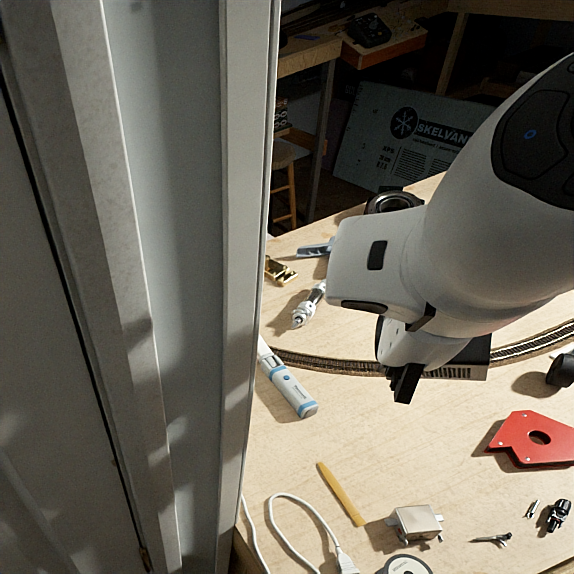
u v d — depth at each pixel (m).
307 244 1.107
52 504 0.539
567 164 0.144
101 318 0.347
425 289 0.255
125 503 0.586
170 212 0.310
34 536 0.603
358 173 2.905
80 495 0.542
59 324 0.357
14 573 0.653
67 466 0.493
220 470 0.582
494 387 0.730
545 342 0.746
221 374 0.452
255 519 0.718
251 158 0.289
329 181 3.076
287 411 0.825
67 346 0.375
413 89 2.539
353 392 0.808
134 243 0.305
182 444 0.522
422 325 0.280
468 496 0.637
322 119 2.328
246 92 0.257
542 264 0.172
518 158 0.155
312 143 2.519
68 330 0.364
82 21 0.207
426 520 0.610
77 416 0.440
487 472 0.649
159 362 0.415
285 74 2.096
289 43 2.155
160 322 0.381
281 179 3.258
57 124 0.240
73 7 0.202
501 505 0.615
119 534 0.645
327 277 0.316
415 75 2.541
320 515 0.689
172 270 0.346
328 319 0.934
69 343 0.373
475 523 0.612
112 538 0.648
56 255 0.322
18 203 0.280
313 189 2.635
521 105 0.156
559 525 0.569
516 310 0.230
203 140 0.279
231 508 0.672
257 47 0.240
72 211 0.280
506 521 0.600
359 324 0.902
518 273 0.183
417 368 0.362
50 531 0.588
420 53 2.504
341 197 2.917
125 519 0.617
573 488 0.598
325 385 0.835
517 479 0.629
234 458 0.566
